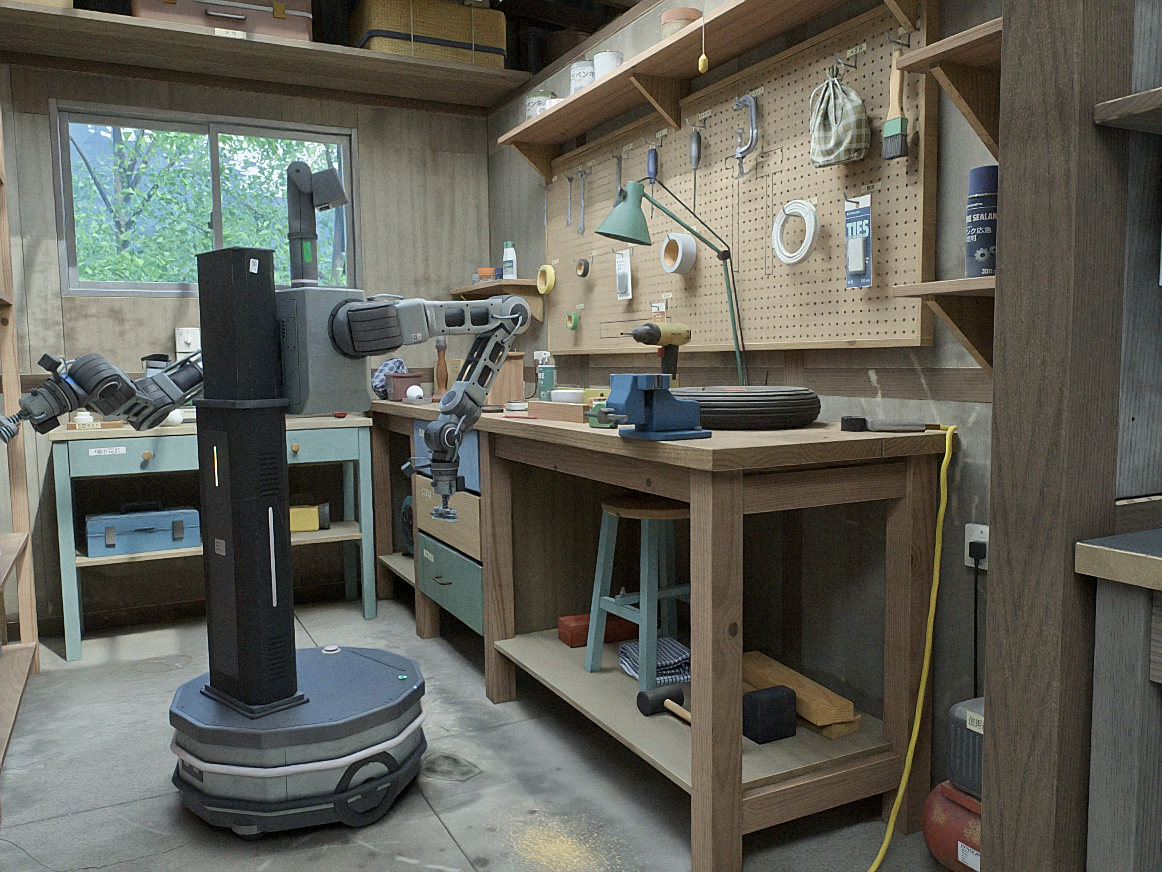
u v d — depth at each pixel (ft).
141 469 10.326
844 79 6.639
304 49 10.546
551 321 11.316
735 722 5.495
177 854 6.136
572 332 10.812
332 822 6.533
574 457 7.018
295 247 6.707
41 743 7.969
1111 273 2.825
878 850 6.063
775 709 6.308
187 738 6.400
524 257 12.235
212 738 6.139
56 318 10.915
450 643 10.626
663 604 8.104
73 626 10.162
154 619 11.642
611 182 9.784
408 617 11.727
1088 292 2.782
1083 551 2.796
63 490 10.019
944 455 6.158
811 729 6.494
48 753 7.765
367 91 12.221
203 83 11.437
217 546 6.477
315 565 12.514
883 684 6.774
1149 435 3.000
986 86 5.357
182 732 6.349
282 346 6.490
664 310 8.790
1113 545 2.746
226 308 6.238
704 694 5.467
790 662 7.716
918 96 6.046
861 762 6.117
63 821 6.602
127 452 10.249
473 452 8.793
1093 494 2.866
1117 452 2.930
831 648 7.259
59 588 11.141
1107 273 2.816
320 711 6.395
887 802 6.368
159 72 11.207
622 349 9.726
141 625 11.537
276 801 6.150
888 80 6.269
